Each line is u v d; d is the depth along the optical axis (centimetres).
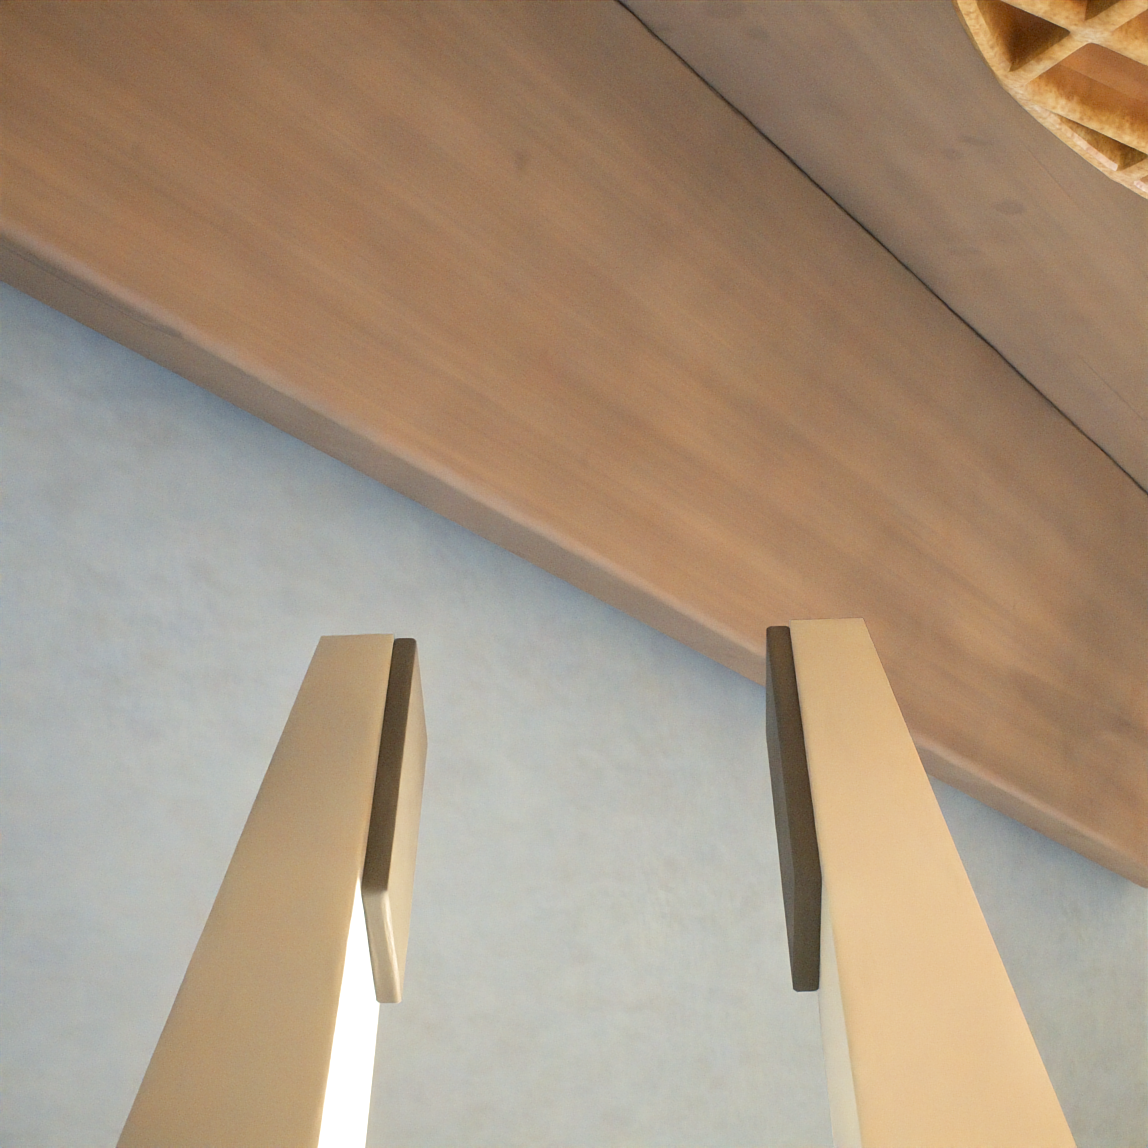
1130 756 49.1
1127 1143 56.1
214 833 29.5
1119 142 29.3
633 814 37.2
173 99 25.3
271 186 26.6
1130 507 48.0
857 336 38.0
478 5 29.4
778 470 36.3
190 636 28.8
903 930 14.8
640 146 32.5
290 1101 13.6
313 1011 14.3
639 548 33.4
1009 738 44.1
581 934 36.3
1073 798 46.8
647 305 33.0
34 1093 27.3
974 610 42.4
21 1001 27.0
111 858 28.0
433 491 30.6
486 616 33.7
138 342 26.6
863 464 38.5
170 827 28.8
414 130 28.6
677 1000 38.8
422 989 33.2
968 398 41.5
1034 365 42.8
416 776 17.9
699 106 33.7
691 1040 39.3
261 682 29.9
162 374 28.1
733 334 34.9
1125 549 47.9
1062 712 46.0
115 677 27.8
